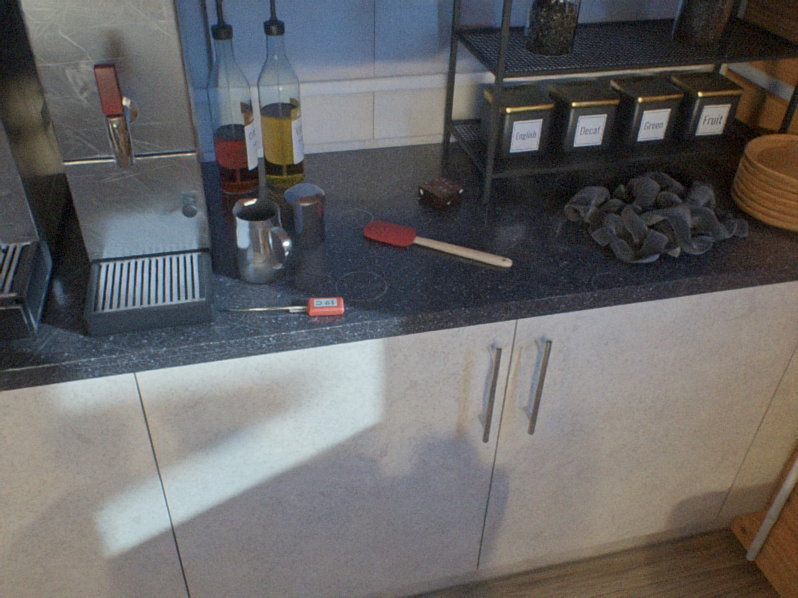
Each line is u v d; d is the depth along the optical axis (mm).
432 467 1360
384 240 1263
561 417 1367
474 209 1373
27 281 1021
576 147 1442
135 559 1305
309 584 1483
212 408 1141
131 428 1124
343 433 1247
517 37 1413
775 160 1361
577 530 1613
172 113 1030
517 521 1535
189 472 1211
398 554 1499
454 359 1208
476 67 1541
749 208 1353
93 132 1019
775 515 1697
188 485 1228
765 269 1236
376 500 1377
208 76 1416
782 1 1515
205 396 1123
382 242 1270
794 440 1612
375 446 1287
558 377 1299
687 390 1413
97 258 1133
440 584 1718
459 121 1560
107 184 1068
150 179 1079
